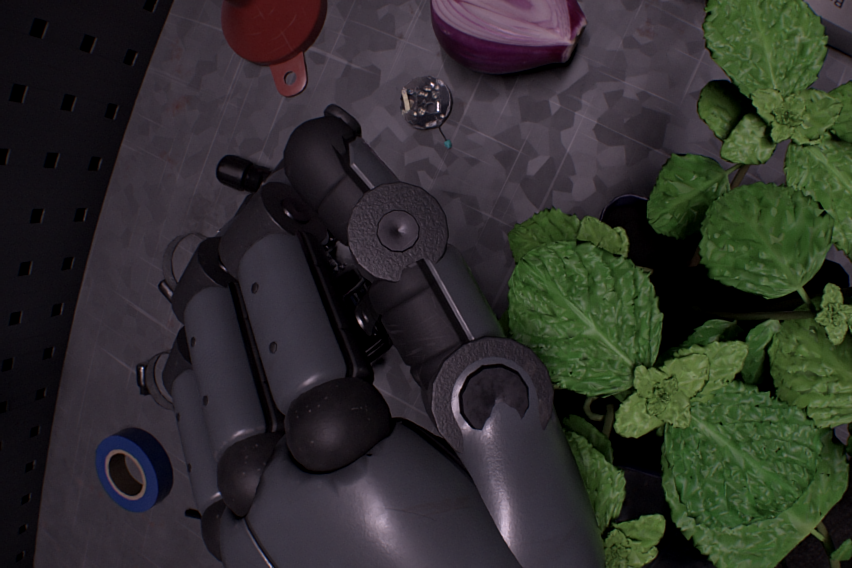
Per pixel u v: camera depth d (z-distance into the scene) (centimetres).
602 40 28.0
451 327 9.8
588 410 19.3
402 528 8.4
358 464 8.7
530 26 24.7
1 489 37.0
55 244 33.7
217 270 12.2
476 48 24.2
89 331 38.3
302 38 30.5
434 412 9.5
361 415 8.9
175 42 33.6
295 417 9.0
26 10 23.8
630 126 28.3
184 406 12.6
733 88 14.1
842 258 26.6
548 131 29.3
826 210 11.8
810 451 9.8
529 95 29.3
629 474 30.8
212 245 12.6
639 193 28.7
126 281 36.8
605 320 11.1
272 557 9.2
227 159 31.6
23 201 29.6
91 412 39.3
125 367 37.9
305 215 11.5
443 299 9.9
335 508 8.6
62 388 39.8
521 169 29.9
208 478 11.5
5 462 36.5
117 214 36.3
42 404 38.6
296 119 32.4
